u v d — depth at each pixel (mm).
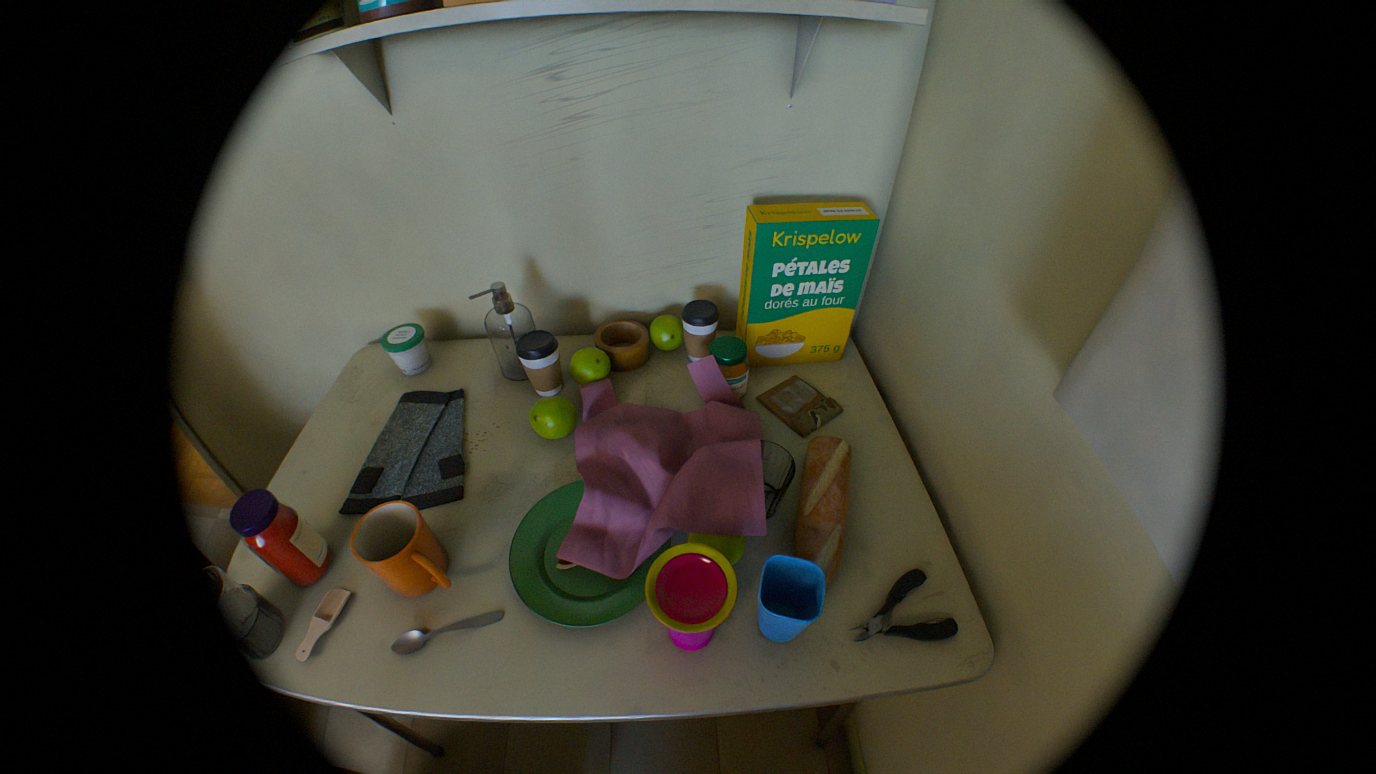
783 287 726
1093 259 377
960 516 604
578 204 746
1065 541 418
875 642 493
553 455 685
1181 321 234
